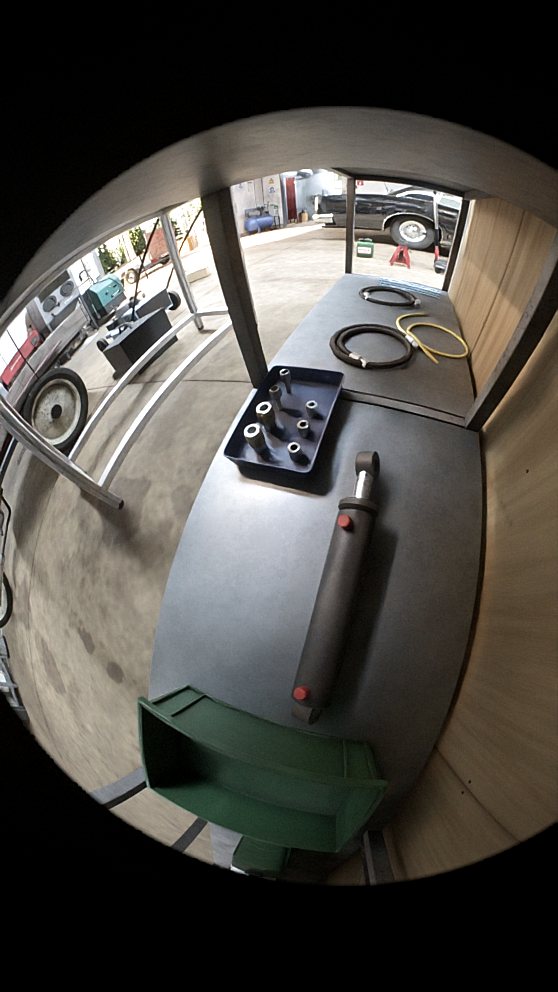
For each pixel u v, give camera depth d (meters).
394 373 0.632
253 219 3.302
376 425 0.554
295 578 0.422
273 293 1.283
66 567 0.545
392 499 0.483
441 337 0.736
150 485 0.698
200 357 0.806
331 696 0.299
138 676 0.439
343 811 0.176
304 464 0.507
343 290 0.898
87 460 0.750
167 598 0.392
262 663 0.357
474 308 0.673
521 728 0.155
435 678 0.346
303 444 0.526
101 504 0.664
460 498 0.485
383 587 0.417
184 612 0.384
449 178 0.074
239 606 0.398
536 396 0.344
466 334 0.777
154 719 0.201
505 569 0.376
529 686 0.195
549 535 0.277
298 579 0.421
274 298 1.238
